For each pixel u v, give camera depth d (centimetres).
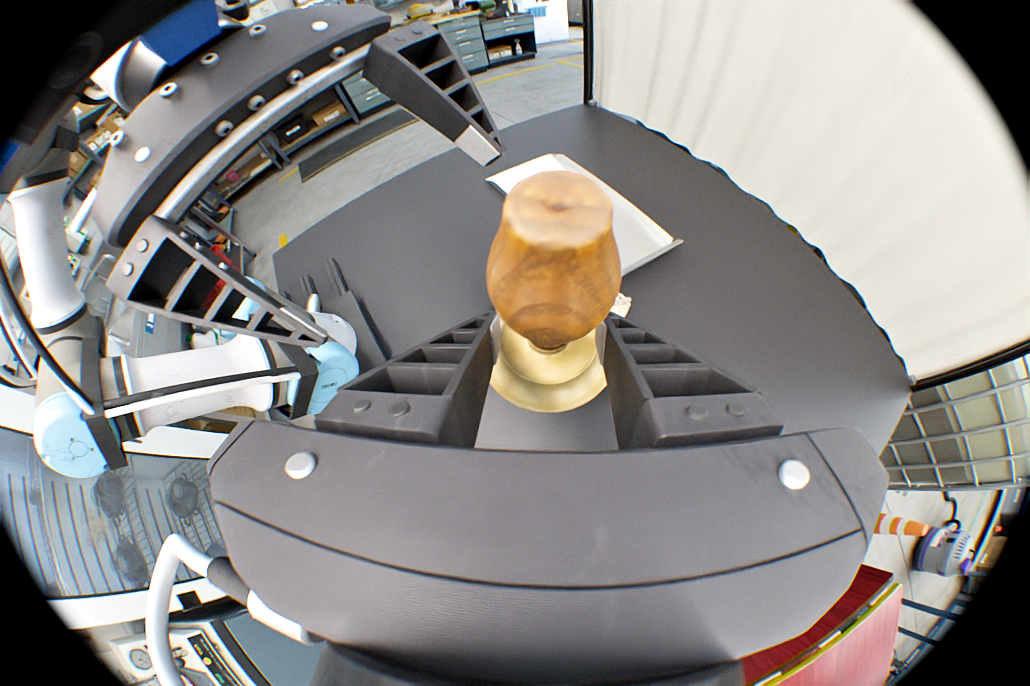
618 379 8.9
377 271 55.7
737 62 30.7
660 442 5.4
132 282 5.1
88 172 64.0
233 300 8.1
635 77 54.1
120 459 9.8
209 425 99.4
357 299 53.9
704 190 53.9
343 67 7.8
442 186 62.6
